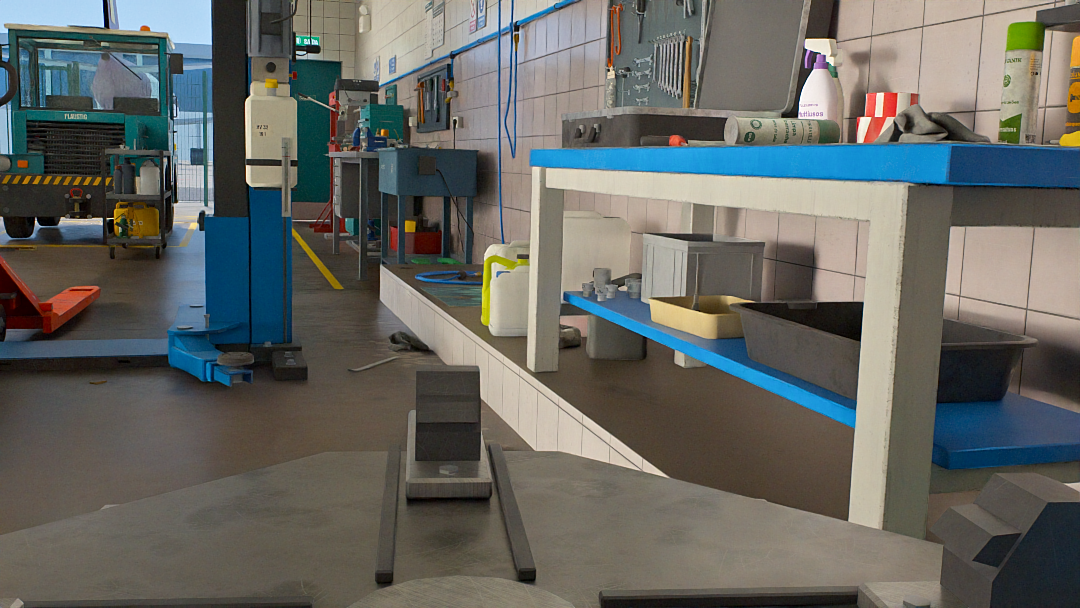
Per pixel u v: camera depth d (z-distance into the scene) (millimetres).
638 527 536
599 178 2601
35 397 3508
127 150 7901
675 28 3649
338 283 6893
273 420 3294
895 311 1416
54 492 2544
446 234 7053
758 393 2917
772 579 474
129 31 9968
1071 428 1624
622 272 3776
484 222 6493
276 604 420
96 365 3997
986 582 405
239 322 4173
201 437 3073
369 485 593
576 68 4743
